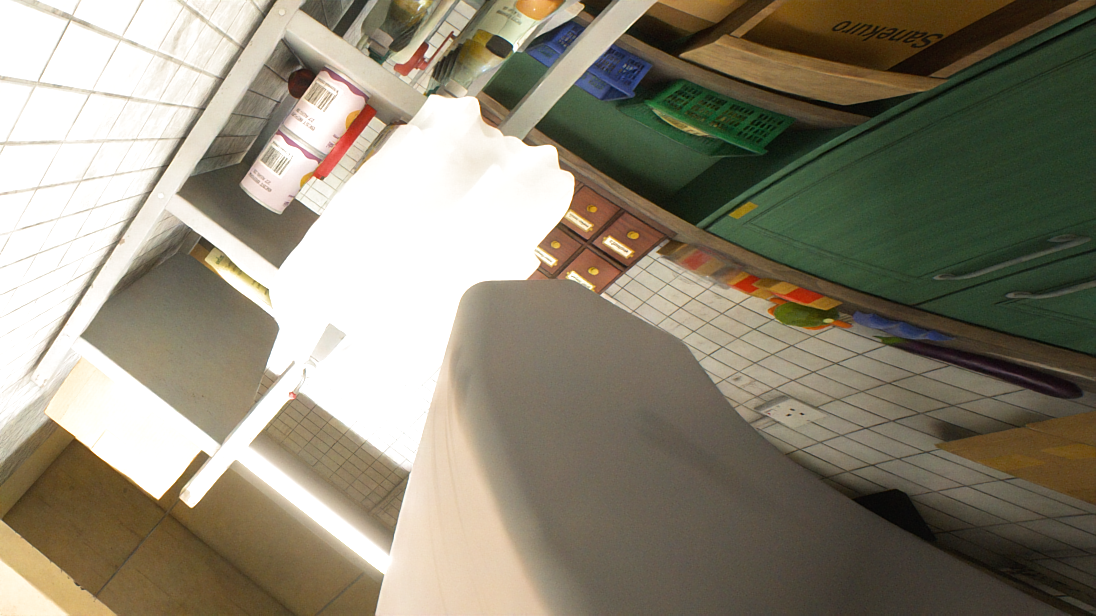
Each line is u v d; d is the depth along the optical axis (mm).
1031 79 2043
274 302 908
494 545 58
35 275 752
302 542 3406
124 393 1129
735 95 2162
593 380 72
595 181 2291
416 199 801
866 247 2157
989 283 2148
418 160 788
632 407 67
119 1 469
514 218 769
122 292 1309
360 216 814
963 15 2072
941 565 54
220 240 948
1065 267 2123
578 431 64
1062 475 2352
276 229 1169
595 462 60
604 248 2381
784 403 2594
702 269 2409
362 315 848
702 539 53
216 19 702
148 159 851
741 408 2659
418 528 86
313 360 945
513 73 2542
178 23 607
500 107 2279
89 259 941
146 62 602
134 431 1146
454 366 81
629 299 2653
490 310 92
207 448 1047
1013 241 2117
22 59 405
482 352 80
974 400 2531
